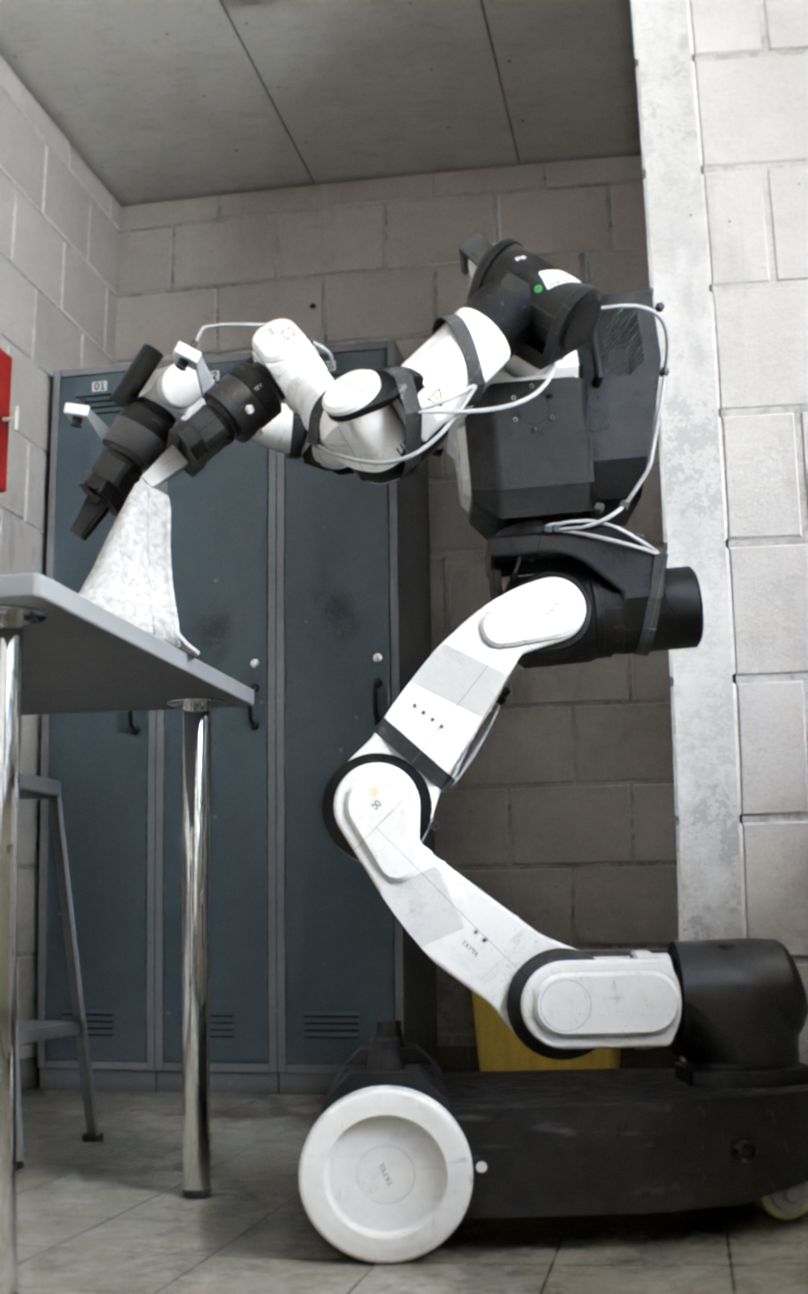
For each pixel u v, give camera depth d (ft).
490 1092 6.304
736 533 7.566
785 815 7.315
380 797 6.382
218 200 14.440
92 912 11.832
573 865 12.813
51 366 12.795
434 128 13.224
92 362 13.751
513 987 6.369
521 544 6.691
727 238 7.823
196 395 7.180
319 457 7.502
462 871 12.959
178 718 11.964
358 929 11.437
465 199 13.962
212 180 14.110
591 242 13.674
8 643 5.158
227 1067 11.441
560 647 6.608
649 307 6.764
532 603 6.563
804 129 7.846
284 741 11.785
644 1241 5.787
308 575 11.964
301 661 11.859
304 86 12.488
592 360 6.721
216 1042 11.488
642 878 12.676
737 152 7.892
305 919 11.522
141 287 14.412
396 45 11.891
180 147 13.466
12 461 11.955
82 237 13.577
